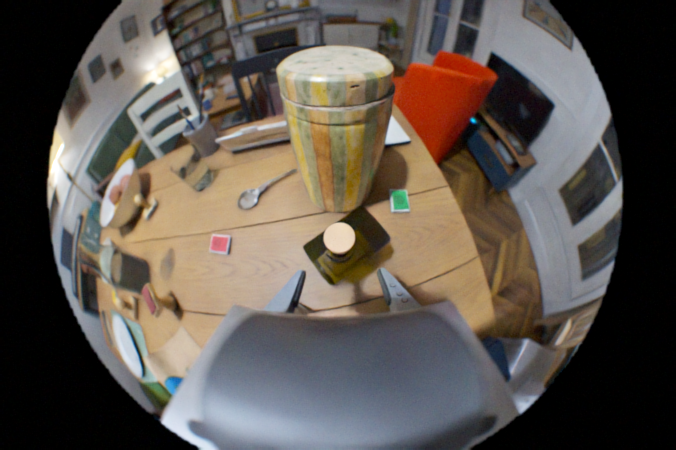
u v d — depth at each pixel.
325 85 0.120
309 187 0.264
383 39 2.150
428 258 0.265
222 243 0.277
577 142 0.307
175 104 0.536
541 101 0.474
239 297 0.238
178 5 0.753
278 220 0.310
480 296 0.217
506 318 0.641
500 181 0.976
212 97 1.218
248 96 1.165
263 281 0.255
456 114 0.743
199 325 0.201
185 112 1.716
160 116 0.537
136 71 0.995
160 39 1.097
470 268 0.247
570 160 0.426
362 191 0.261
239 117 1.469
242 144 0.380
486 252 0.928
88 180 0.499
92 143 0.509
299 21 1.654
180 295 0.225
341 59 0.139
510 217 1.038
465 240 0.275
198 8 1.039
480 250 0.942
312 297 0.243
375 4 1.748
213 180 0.362
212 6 1.059
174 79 0.447
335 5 1.732
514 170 0.902
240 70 0.523
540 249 0.760
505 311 0.673
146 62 1.142
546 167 0.683
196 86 2.213
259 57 0.507
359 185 0.240
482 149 1.107
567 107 0.307
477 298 0.216
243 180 0.357
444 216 0.302
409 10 1.439
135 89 1.123
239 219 0.311
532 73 0.516
